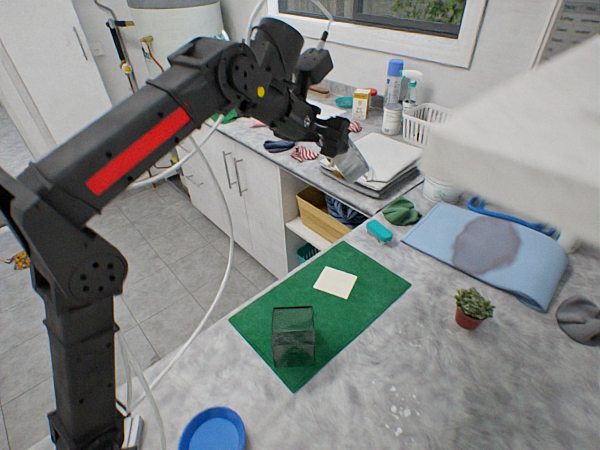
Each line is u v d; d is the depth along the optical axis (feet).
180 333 5.648
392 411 1.864
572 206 0.297
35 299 6.271
